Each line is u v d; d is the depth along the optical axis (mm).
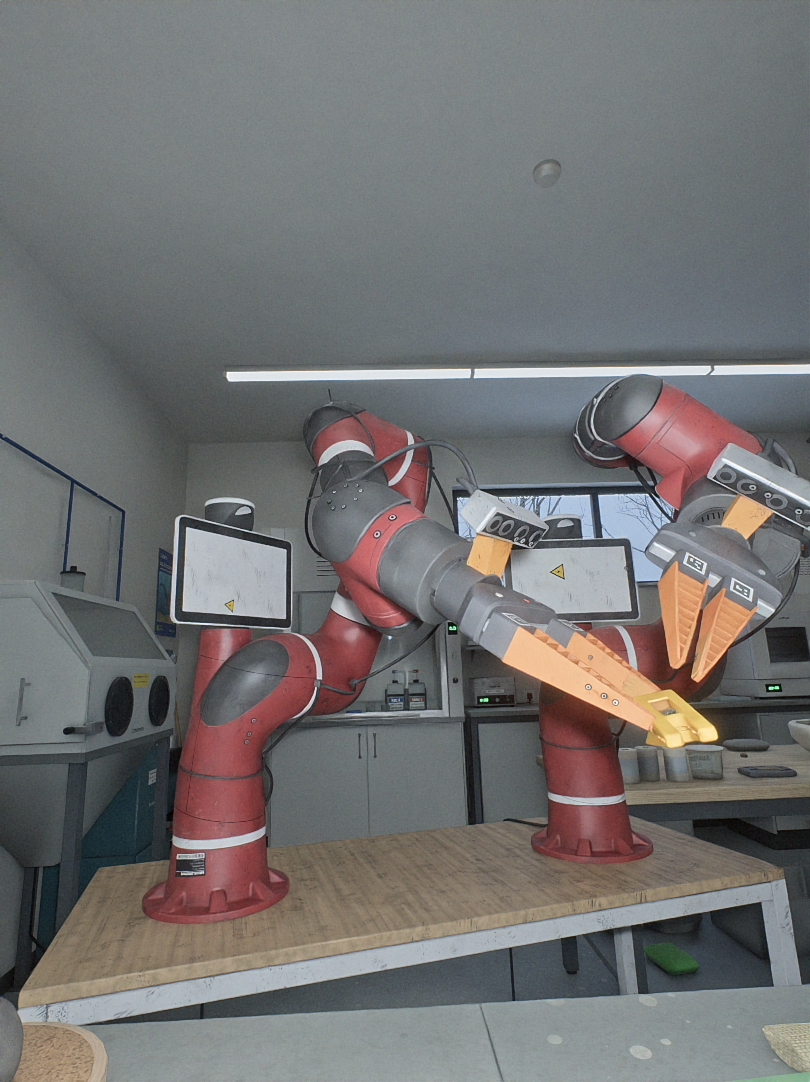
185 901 825
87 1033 496
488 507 448
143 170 2187
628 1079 463
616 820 1021
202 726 854
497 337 3377
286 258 2676
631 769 1885
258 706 863
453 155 2167
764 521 514
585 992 2177
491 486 4819
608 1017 545
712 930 2135
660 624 1047
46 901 2547
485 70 1862
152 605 3919
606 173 2270
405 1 1662
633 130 2090
